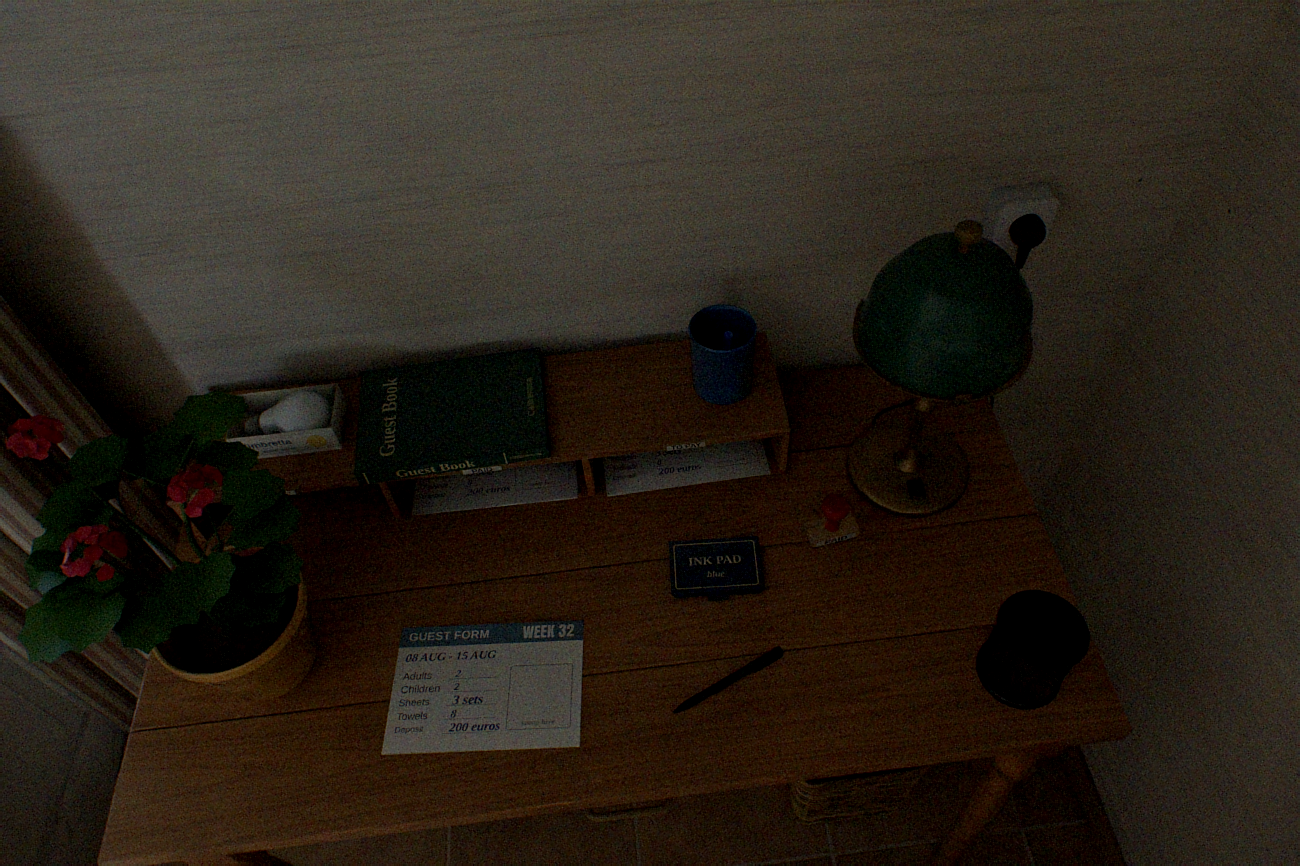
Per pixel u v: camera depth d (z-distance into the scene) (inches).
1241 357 42.54
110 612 31.51
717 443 44.15
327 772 38.61
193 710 40.60
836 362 51.64
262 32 33.96
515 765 38.41
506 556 44.70
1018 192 42.92
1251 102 39.91
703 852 64.10
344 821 37.35
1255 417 42.07
